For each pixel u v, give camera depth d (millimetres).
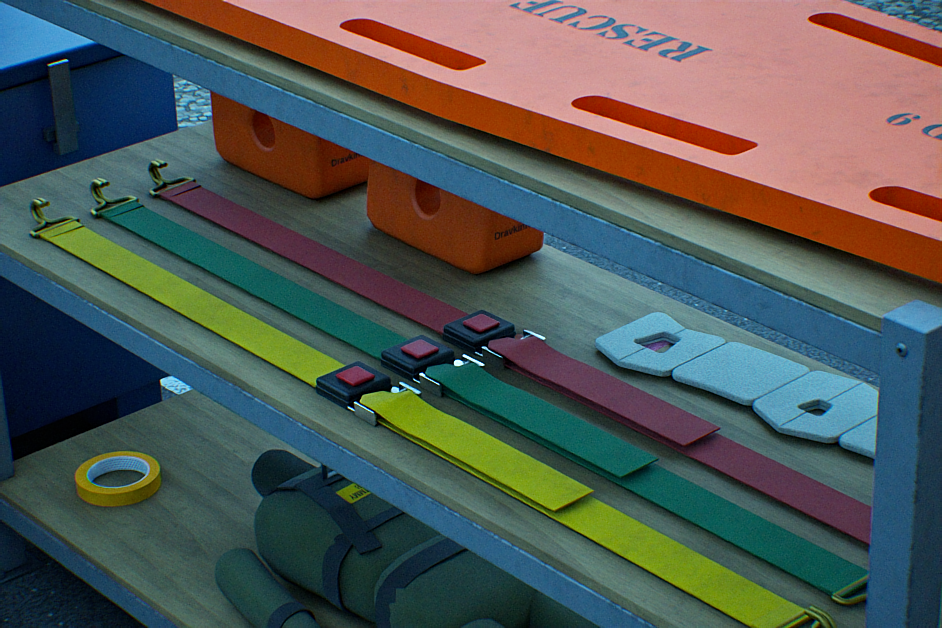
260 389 2302
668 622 1902
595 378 2272
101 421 3289
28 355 3083
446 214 2538
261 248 2615
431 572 2492
